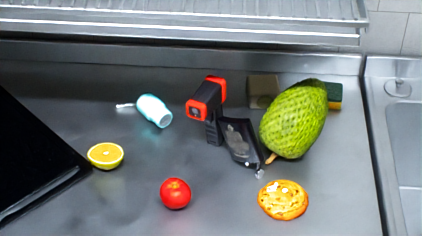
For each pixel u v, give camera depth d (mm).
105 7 1443
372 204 1669
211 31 1451
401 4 1865
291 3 1454
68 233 1594
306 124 1685
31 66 1986
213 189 1691
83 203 1654
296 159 1763
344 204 1668
